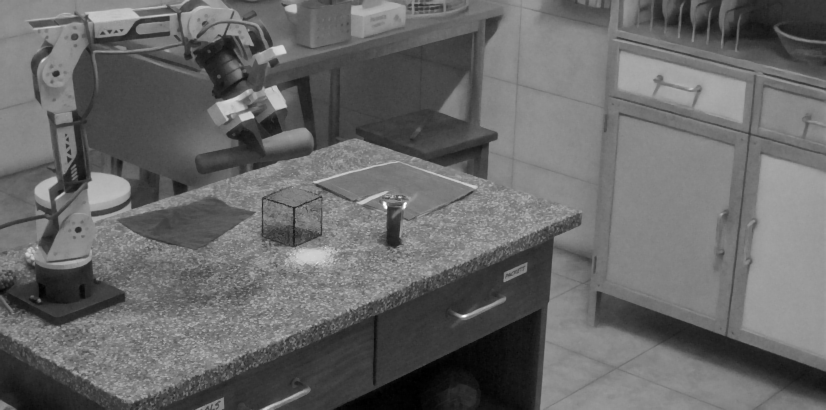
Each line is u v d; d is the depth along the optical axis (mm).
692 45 3941
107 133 4415
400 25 4482
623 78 4074
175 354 2335
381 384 2695
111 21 2336
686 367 4155
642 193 4129
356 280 2614
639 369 4139
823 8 4053
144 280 2588
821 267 3807
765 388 4045
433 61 5075
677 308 4141
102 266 2638
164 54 4211
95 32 2331
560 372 4113
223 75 2436
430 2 4588
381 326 2620
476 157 4573
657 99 4017
